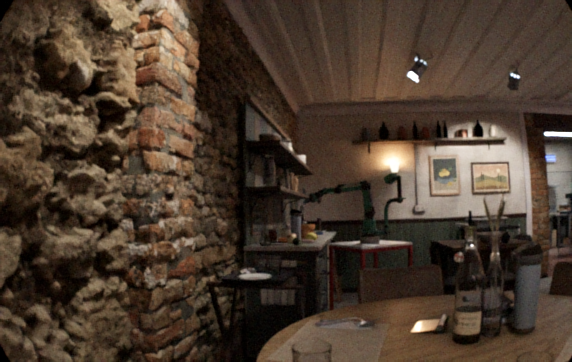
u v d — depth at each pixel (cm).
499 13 236.4
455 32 279.9
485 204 89.7
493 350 73.2
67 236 93.5
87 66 97.1
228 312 222.2
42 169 80.5
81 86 97.8
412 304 129.3
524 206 452.2
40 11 74.9
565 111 445.6
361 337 96.3
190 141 156.1
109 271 116.0
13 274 69.1
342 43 320.8
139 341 118.0
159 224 125.7
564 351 57.3
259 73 312.2
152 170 122.8
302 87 433.3
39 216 86.0
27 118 78.5
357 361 78.9
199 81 193.7
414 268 167.1
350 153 505.1
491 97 448.1
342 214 499.8
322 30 293.4
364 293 160.8
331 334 100.5
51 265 85.1
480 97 452.9
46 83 86.5
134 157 125.0
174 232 136.8
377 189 494.1
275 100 375.5
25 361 64.7
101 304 104.5
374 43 318.7
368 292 161.2
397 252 480.7
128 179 124.1
